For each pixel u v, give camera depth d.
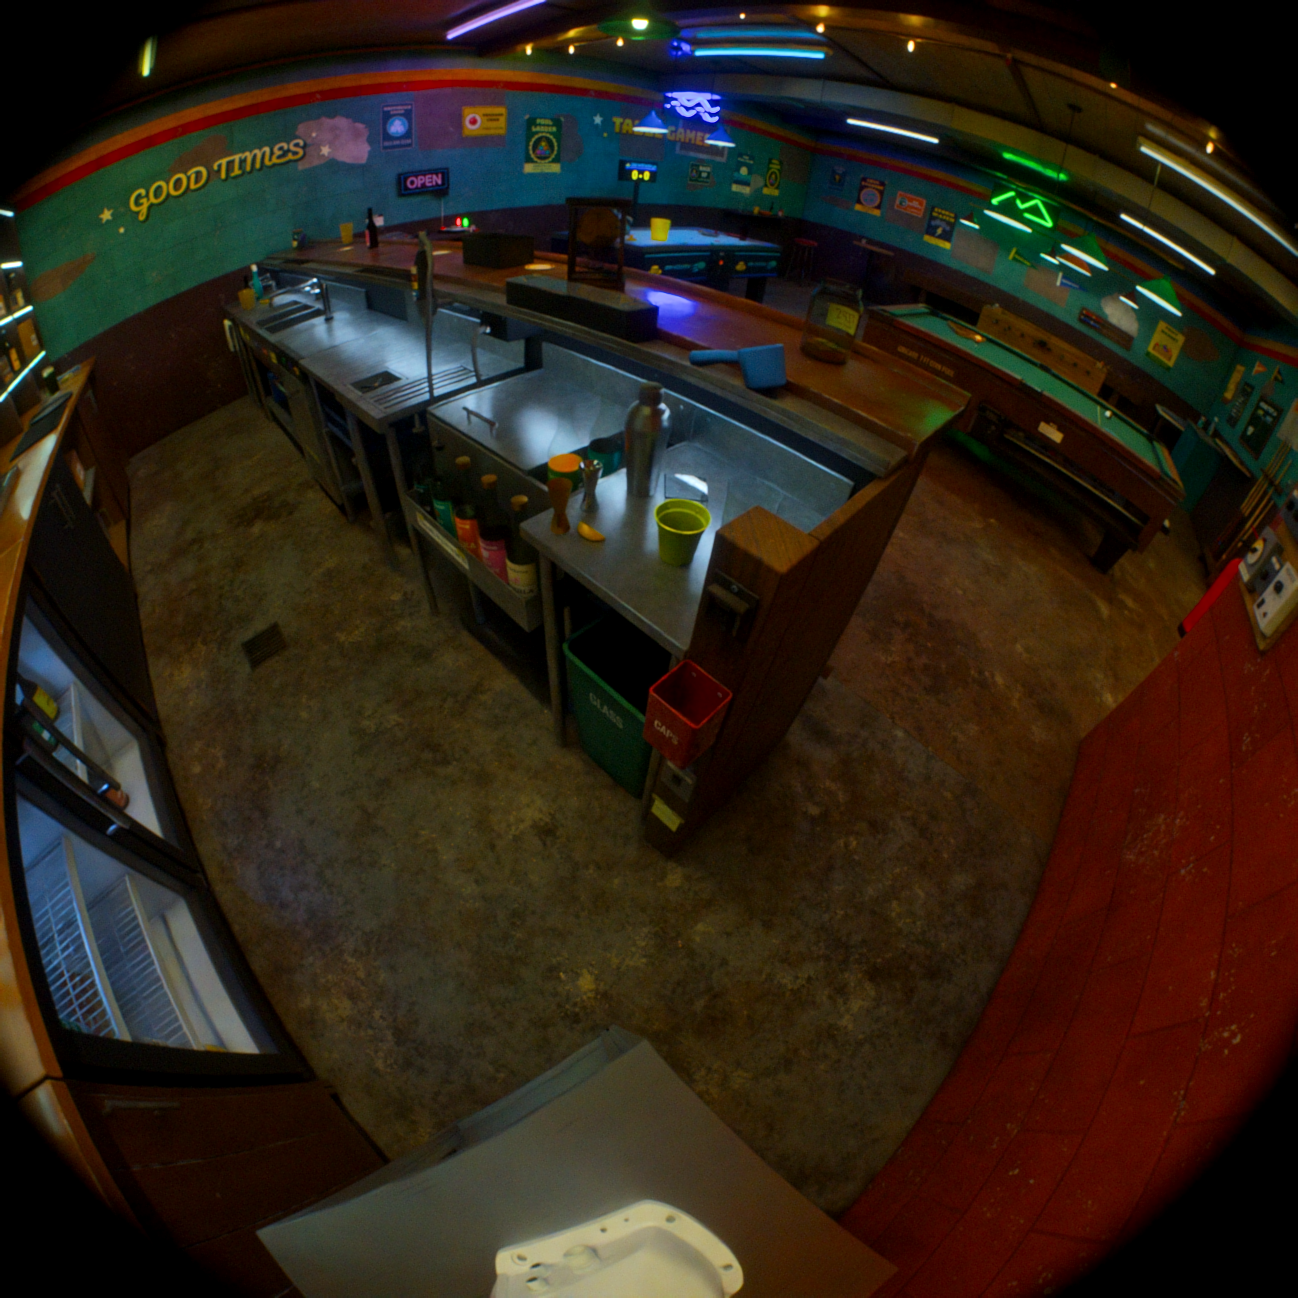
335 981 1.018
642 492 1.001
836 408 0.812
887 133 4.085
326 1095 0.750
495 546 1.124
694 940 1.204
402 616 1.813
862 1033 1.037
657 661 1.598
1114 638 2.107
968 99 1.951
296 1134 0.538
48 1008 0.247
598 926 1.212
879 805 1.478
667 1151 0.310
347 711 1.539
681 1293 0.175
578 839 1.362
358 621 1.781
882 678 1.804
